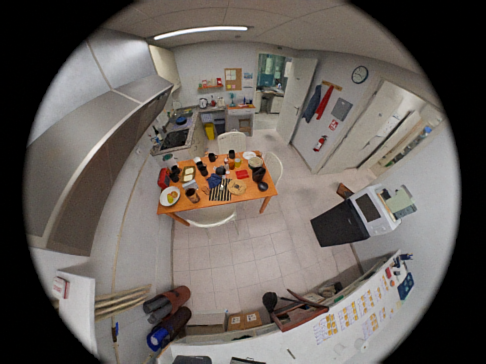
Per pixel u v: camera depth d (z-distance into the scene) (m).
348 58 0.773
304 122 2.190
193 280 1.274
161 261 1.152
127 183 0.872
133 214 0.900
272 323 0.687
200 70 1.642
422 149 0.431
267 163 1.521
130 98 0.497
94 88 0.278
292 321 0.527
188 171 1.285
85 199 0.279
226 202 1.120
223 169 1.228
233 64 1.660
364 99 0.867
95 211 0.381
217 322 0.854
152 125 1.318
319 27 0.425
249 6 0.317
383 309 0.426
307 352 0.382
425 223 0.451
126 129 0.499
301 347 0.412
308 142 2.245
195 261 1.414
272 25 0.594
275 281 1.291
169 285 1.134
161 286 0.990
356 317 0.460
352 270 1.264
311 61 1.234
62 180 0.162
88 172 0.269
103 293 0.379
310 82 1.496
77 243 0.229
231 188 1.170
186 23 0.481
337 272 1.282
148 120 0.893
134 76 0.564
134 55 0.479
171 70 1.254
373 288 0.558
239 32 0.862
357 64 0.717
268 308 0.801
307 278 1.285
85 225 0.292
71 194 0.189
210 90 2.046
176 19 0.378
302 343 0.428
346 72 0.914
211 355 0.396
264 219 1.777
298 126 2.432
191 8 0.286
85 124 0.254
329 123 1.573
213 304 1.122
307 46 1.066
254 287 1.255
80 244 0.249
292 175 2.295
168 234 1.472
